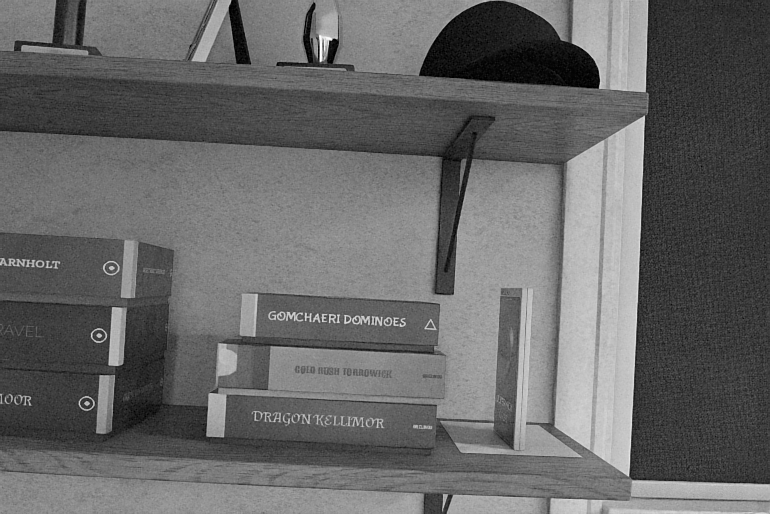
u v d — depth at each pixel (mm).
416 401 722
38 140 938
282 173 950
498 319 955
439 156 951
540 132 781
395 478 659
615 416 976
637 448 987
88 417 689
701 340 996
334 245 949
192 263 941
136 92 704
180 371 935
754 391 997
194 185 944
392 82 671
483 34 724
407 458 703
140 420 802
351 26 960
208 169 946
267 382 713
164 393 933
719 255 1001
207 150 947
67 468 646
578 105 678
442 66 743
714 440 992
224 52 952
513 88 676
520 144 848
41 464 645
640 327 993
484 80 676
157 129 875
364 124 791
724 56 1011
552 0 973
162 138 930
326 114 755
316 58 809
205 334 938
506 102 675
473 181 960
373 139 867
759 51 1014
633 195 987
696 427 991
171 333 936
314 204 950
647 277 996
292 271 946
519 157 927
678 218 1000
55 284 692
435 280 953
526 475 664
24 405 689
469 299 955
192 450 684
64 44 758
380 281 950
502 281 957
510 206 961
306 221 949
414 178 957
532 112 699
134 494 927
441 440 799
